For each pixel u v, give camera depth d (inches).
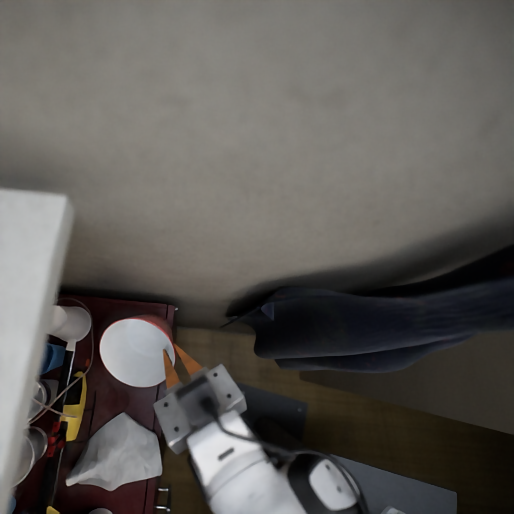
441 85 4.79
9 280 6.81
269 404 61.46
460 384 27.59
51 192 9.55
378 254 12.20
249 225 10.61
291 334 23.44
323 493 10.87
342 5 3.84
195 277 18.93
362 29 4.10
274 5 3.91
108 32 4.45
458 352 28.10
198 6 4.01
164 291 24.65
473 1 3.68
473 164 6.51
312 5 3.87
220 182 8.10
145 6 4.06
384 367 17.38
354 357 18.86
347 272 14.97
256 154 6.84
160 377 18.77
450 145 6.03
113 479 21.86
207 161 7.26
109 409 24.10
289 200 8.69
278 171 7.39
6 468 5.95
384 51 4.35
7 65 5.16
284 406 61.52
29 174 8.60
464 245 10.60
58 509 22.06
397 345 14.49
